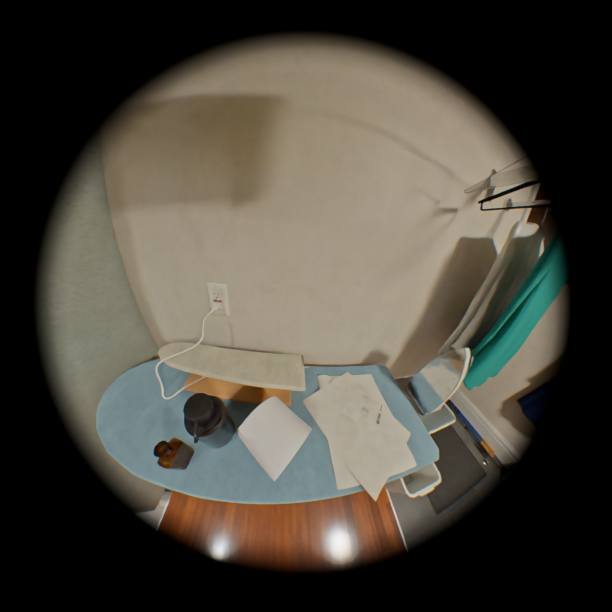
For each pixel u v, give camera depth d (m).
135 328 0.357
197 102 0.151
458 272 0.394
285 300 0.403
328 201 0.287
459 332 0.366
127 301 0.323
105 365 0.241
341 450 0.233
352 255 0.353
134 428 0.171
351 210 0.298
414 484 0.455
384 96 0.164
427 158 0.228
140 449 0.146
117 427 0.156
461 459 0.552
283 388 0.289
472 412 0.806
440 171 0.241
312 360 0.538
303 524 0.361
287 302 0.406
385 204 0.291
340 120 0.197
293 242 0.329
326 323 0.453
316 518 0.387
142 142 0.165
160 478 0.124
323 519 0.383
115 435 0.143
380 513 0.389
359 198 0.285
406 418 0.302
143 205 0.236
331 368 0.473
